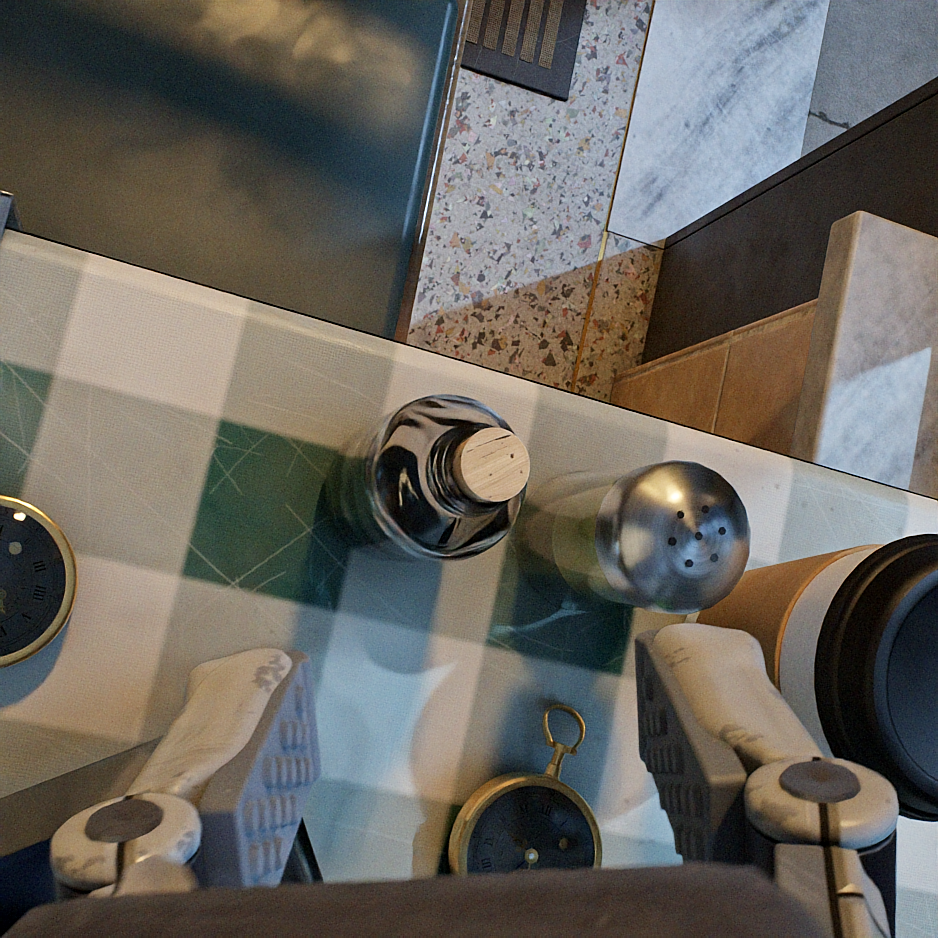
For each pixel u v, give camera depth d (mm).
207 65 630
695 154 1229
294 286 635
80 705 311
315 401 335
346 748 330
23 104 602
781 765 98
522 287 1166
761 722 107
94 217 608
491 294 1156
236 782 103
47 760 308
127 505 318
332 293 640
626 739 354
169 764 107
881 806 91
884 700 257
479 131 1165
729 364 947
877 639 258
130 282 323
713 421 949
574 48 1195
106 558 316
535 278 1171
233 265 626
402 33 663
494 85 1173
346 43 653
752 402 894
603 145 1202
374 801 331
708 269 1092
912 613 262
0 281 313
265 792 110
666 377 1060
